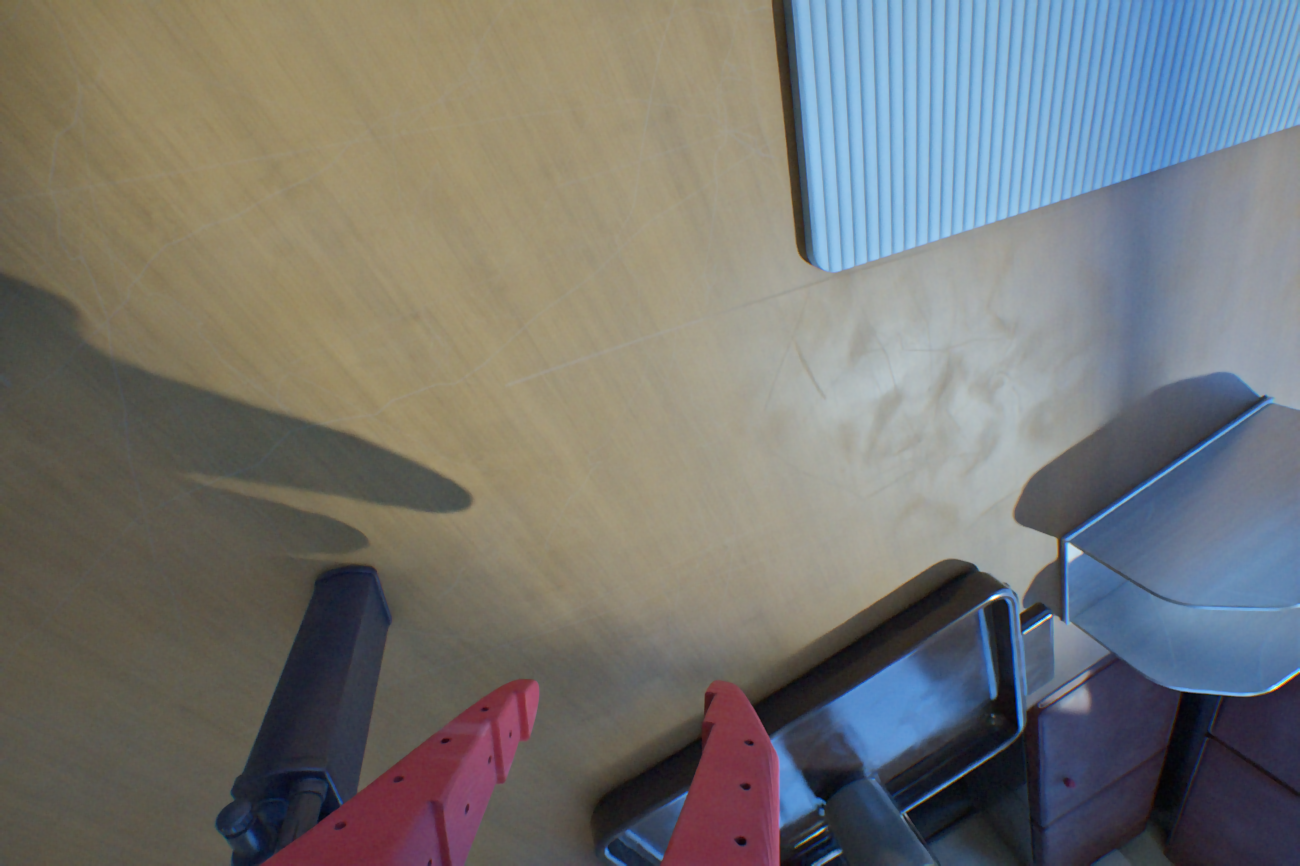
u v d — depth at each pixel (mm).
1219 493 205
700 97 111
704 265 127
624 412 138
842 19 108
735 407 147
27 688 125
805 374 149
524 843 211
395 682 156
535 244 115
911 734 252
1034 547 221
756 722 92
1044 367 175
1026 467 195
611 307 125
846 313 144
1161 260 169
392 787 77
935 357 160
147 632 128
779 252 131
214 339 105
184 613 128
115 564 118
